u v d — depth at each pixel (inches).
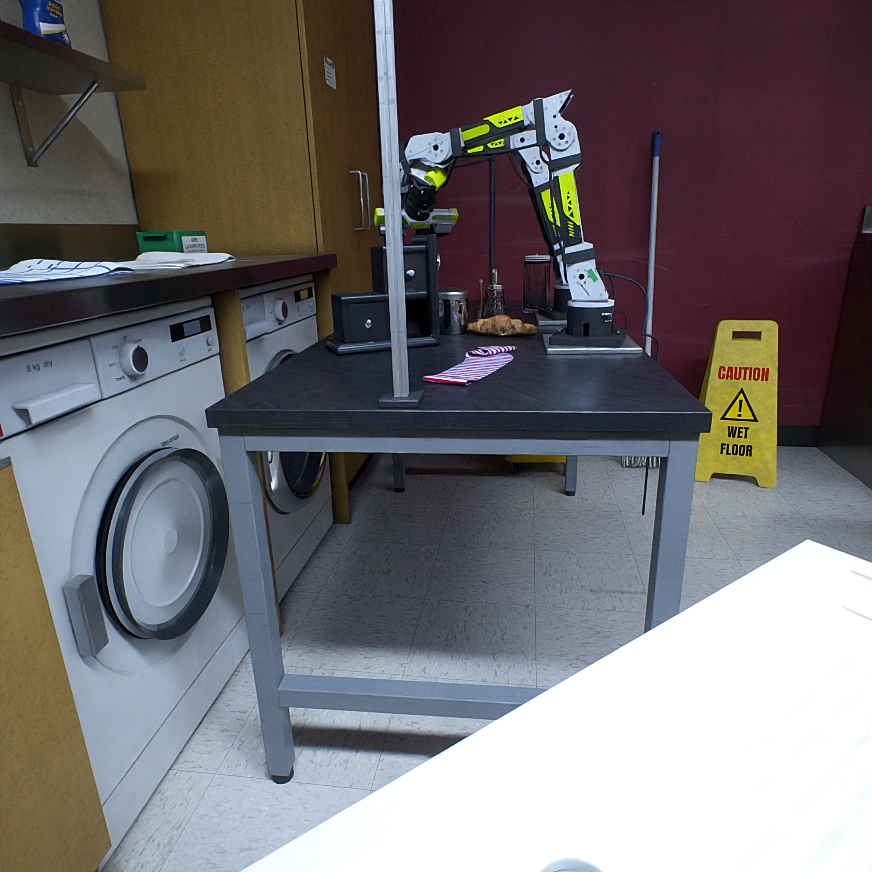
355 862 9.94
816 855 10.83
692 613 15.95
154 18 68.74
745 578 17.44
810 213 96.74
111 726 39.01
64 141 64.71
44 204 62.19
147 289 37.10
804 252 98.62
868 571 17.64
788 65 91.02
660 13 91.21
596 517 84.24
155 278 38.04
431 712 41.20
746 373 92.03
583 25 93.05
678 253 101.30
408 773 11.50
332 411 34.60
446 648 58.80
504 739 12.19
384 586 69.31
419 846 10.39
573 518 84.13
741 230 98.89
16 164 58.77
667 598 36.48
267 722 43.10
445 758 11.79
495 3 93.77
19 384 31.18
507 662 56.69
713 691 14.31
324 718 50.79
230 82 69.71
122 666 40.43
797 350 103.51
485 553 75.72
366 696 41.38
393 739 48.51
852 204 95.54
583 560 73.54
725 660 14.92
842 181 94.75
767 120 93.59
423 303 52.64
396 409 34.34
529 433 34.13
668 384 38.01
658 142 95.54
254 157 71.96
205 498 48.87
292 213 73.39
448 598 66.72
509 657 57.34
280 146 71.14
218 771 46.12
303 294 70.01
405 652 58.40
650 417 32.68
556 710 12.88
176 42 69.20
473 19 94.85
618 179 99.06
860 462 93.59
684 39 91.81
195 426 48.05
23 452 31.71
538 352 48.78
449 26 95.61
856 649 15.67
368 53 92.92
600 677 13.78
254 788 44.62
